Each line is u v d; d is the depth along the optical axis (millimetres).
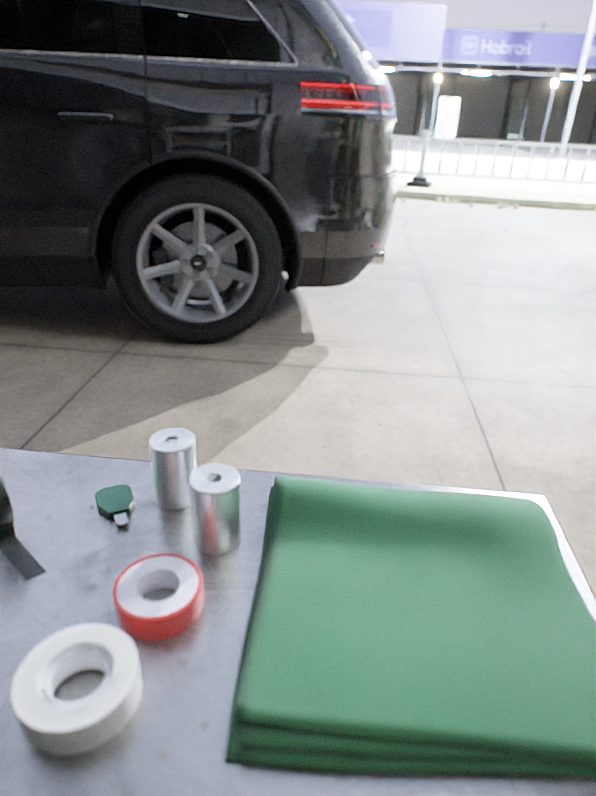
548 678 277
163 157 2112
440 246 4613
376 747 246
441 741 248
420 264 4032
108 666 266
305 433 1870
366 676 275
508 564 346
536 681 275
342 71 2130
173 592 328
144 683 275
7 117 1998
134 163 2122
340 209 2336
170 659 288
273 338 2628
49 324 2684
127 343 2508
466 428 1940
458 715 258
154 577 324
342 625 302
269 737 249
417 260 4139
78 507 393
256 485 424
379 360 2443
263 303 2452
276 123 2111
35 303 2951
